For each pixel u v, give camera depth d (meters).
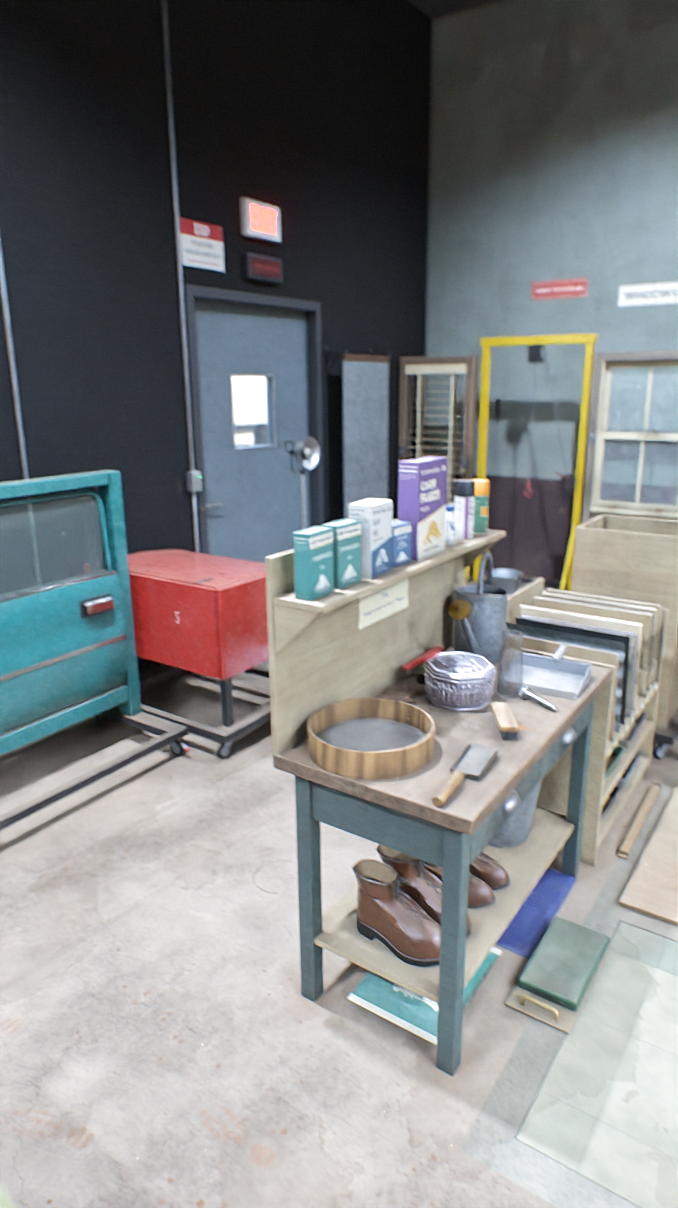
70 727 4.045
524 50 5.600
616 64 5.289
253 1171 1.749
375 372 5.717
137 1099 1.929
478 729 2.162
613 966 2.356
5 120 3.292
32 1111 1.899
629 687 3.066
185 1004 2.227
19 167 3.375
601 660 2.742
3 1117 1.883
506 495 6.490
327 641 2.132
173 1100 1.926
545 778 2.873
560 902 2.647
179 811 3.240
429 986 1.999
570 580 5.893
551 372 6.041
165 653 3.740
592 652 2.750
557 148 5.631
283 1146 1.807
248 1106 1.908
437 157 6.151
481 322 6.266
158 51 3.887
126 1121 1.871
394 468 6.471
